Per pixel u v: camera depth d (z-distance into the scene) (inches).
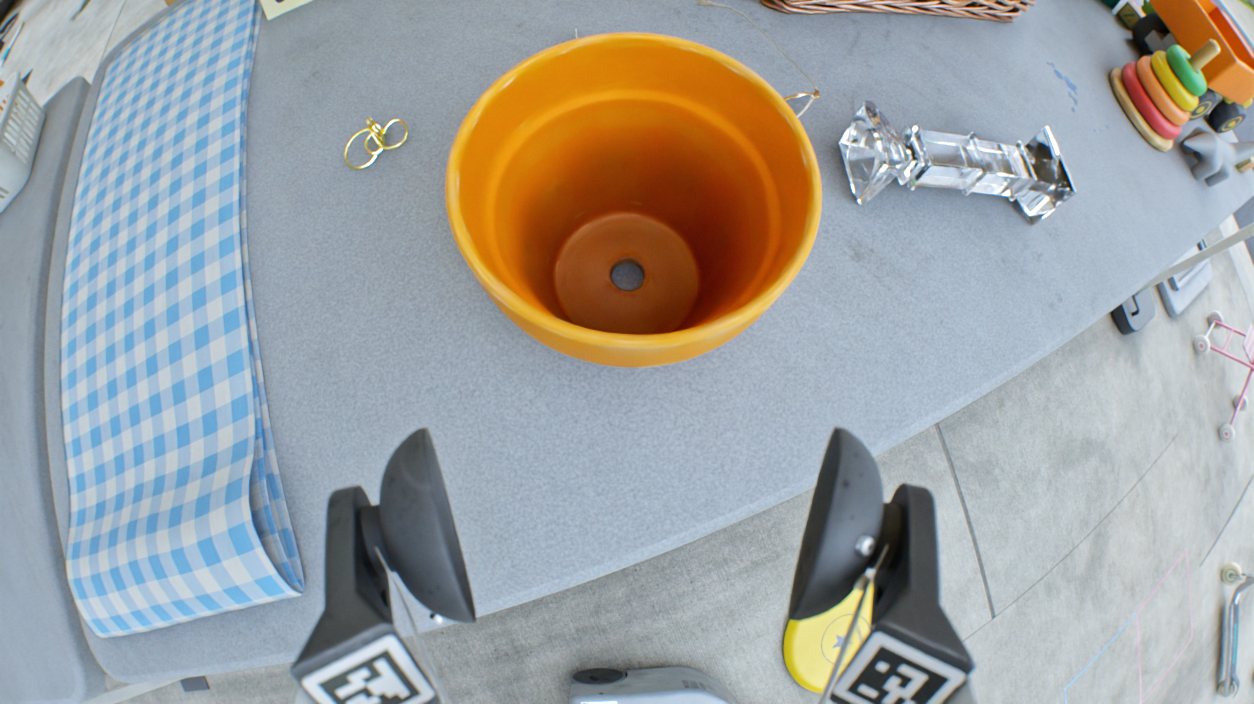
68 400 10.55
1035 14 17.14
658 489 11.53
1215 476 43.15
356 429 11.41
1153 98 14.33
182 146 12.58
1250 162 16.24
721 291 10.40
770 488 11.66
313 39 14.00
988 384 12.55
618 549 11.20
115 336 11.14
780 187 8.74
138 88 13.29
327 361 11.70
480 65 13.79
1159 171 15.67
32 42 52.18
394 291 12.17
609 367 12.05
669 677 33.80
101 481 10.13
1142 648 37.52
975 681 37.09
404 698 2.90
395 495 3.42
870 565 3.75
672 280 12.08
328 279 12.15
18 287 12.11
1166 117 14.37
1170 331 47.25
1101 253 13.94
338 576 2.98
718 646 37.58
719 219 10.82
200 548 8.99
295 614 10.29
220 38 13.76
